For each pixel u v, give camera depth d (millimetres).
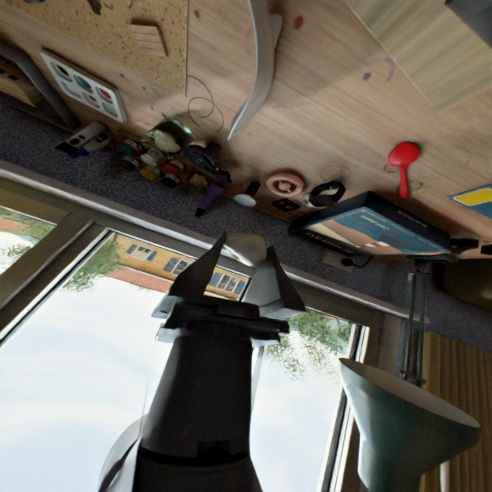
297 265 625
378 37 166
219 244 148
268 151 353
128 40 240
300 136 299
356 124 253
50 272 481
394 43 167
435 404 253
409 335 490
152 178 497
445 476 451
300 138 303
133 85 306
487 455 548
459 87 181
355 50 185
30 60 319
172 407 86
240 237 157
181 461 75
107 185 519
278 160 367
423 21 151
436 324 734
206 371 97
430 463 189
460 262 718
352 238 492
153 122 376
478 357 666
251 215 631
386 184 339
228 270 653
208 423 81
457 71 171
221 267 649
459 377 609
